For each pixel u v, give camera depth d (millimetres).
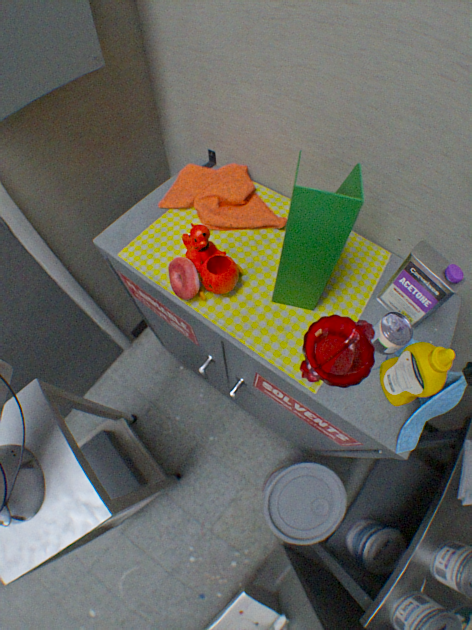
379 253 674
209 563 999
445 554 394
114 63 581
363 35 340
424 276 461
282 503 854
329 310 599
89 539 767
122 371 1452
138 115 763
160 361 1479
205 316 598
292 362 546
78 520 476
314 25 372
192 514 1115
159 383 1422
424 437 776
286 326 583
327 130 547
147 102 756
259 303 610
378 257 668
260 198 765
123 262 673
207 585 944
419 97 369
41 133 554
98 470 933
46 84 426
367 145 515
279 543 1041
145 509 1120
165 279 644
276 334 575
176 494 1160
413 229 590
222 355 718
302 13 362
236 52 506
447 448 1191
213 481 1191
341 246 408
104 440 991
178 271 581
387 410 493
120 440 1083
